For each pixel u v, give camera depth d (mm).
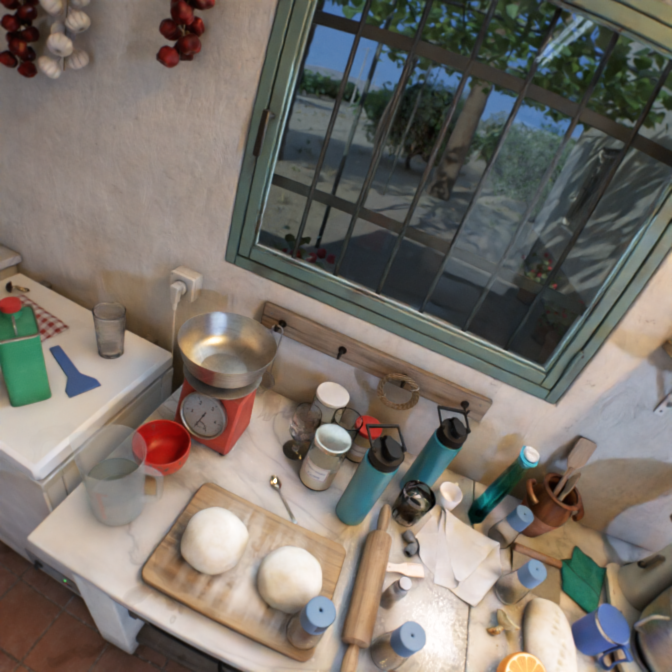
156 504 737
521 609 768
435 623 701
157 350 1052
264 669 560
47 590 1108
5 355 681
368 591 673
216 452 888
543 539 949
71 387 848
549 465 974
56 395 821
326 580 702
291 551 677
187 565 645
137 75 797
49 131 933
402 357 949
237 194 871
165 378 1077
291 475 902
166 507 740
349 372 1015
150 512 719
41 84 871
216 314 872
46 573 1148
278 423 1023
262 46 703
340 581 726
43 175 1008
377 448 733
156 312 1118
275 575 630
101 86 832
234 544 652
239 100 768
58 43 684
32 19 724
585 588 831
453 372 928
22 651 942
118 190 958
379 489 755
